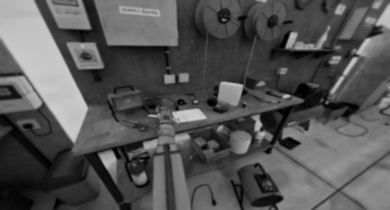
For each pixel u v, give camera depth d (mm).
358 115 2653
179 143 1591
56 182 880
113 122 828
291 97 1285
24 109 778
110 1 692
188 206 360
